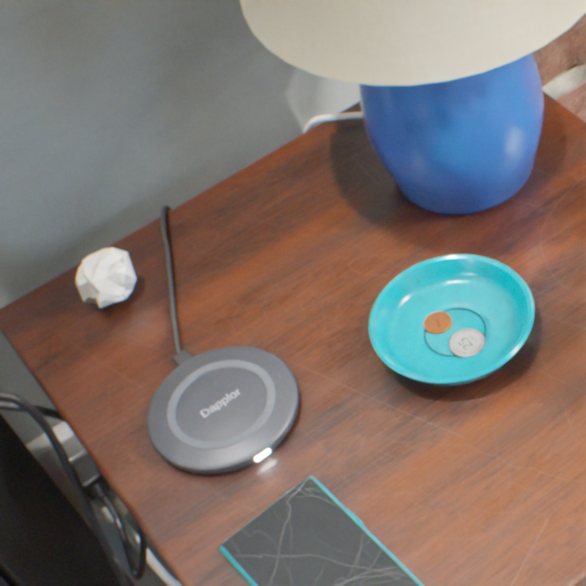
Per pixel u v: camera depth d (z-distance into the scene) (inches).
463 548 27.96
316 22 26.62
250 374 31.08
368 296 32.90
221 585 27.97
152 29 33.58
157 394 30.97
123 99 34.33
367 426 30.30
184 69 35.02
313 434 30.30
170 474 29.98
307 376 31.43
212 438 29.97
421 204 34.33
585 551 27.62
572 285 32.46
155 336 32.75
